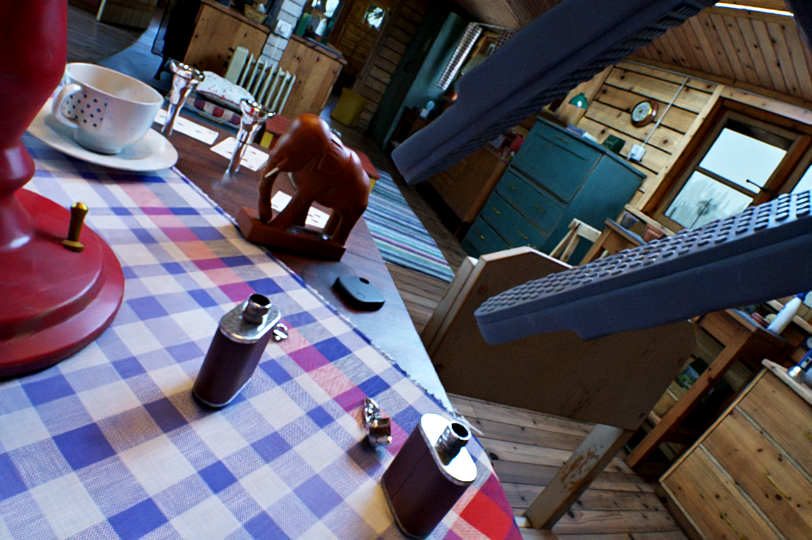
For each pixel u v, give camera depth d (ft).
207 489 0.633
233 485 0.660
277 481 0.704
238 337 0.707
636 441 7.029
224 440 0.719
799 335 6.120
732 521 5.137
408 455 0.759
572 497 2.418
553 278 0.470
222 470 0.672
